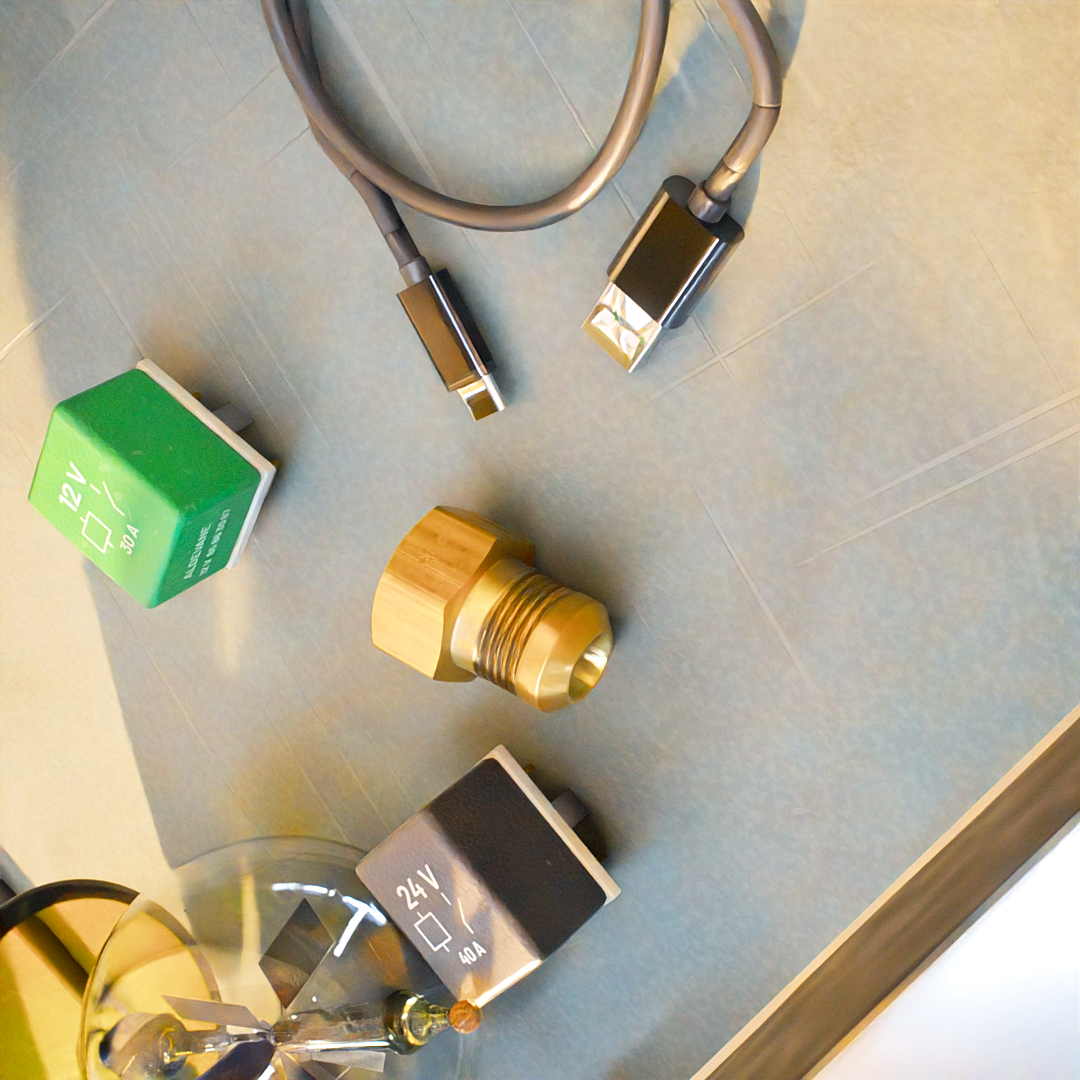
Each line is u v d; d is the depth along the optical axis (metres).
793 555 0.340
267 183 0.376
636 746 0.378
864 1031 0.050
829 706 0.348
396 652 0.363
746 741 0.362
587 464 0.358
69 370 0.430
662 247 0.322
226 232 0.387
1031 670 0.322
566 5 0.324
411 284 0.355
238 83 0.370
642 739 0.377
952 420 0.313
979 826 0.062
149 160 0.391
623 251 0.327
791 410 0.329
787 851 0.367
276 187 0.375
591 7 0.321
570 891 0.372
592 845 0.395
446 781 0.412
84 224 0.409
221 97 0.374
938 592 0.327
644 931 0.396
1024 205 0.292
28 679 0.484
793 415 0.329
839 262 0.313
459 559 0.356
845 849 0.359
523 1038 0.430
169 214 0.394
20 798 0.506
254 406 0.402
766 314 0.325
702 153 0.320
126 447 0.377
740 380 0.333
